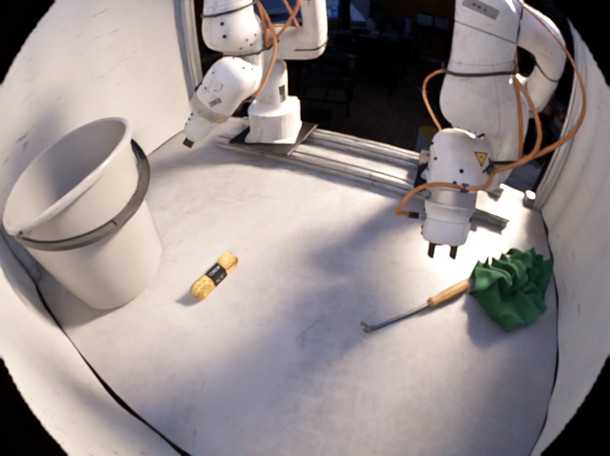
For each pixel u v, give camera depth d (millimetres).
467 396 293
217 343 369
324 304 417
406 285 436
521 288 389
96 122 384
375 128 2589
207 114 422
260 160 696
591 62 188
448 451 237
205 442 262
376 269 460
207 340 372
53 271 281
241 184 627
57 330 309
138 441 186
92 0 323
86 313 381
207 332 381
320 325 392
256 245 501
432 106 3126
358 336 378
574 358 234
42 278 420
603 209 261
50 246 222
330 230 525
